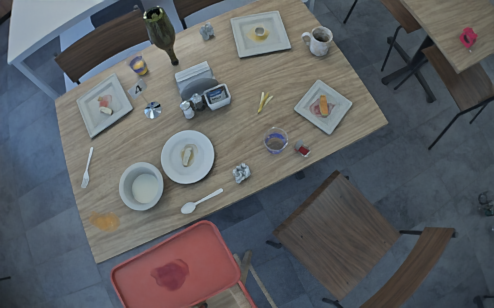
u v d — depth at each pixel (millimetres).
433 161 1815
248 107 1152
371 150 1857
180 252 989
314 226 1305
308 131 1114
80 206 1062
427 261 922
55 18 1188
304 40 1190
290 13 1283
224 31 1264
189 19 1939
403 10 1653
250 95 1166
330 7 2211
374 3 2223
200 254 985
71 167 1111
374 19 2169
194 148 1105
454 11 1289
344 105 1129
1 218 1803
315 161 1081
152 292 948
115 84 1198
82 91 1214
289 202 1786
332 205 1328
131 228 1033
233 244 1726
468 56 1200
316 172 1832
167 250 992
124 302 929
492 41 1231
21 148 1971
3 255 1713
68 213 1808
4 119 2065
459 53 1205
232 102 1160
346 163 1840
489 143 1830
